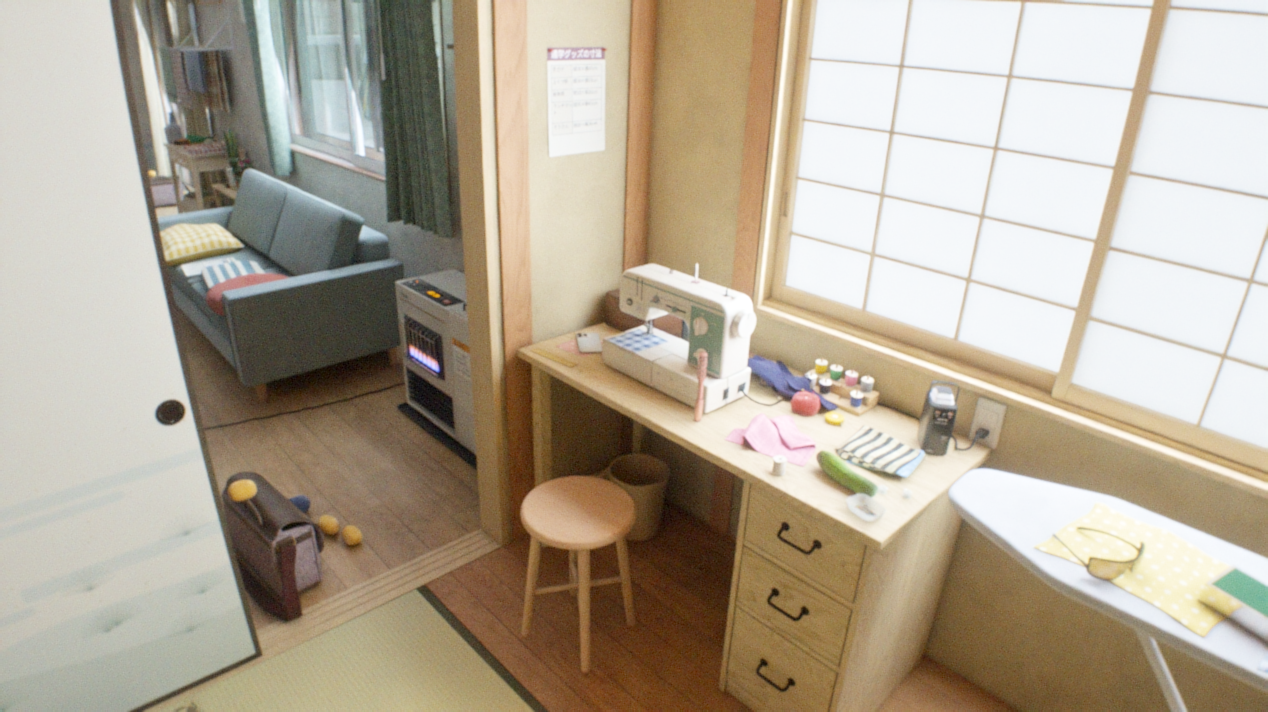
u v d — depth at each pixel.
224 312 3.128
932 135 1.777
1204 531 1.476
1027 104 1.599
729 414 1.896
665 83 2.257
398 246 3.889
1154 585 1.200
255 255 4.090
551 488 2.029
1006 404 1.737
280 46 4.560
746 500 1.707
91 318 1.454
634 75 2.225
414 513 2.636
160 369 1.583
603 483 2.061
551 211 2.190
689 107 2.213
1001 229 1.715
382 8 3.142
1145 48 1.355
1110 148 1.500
